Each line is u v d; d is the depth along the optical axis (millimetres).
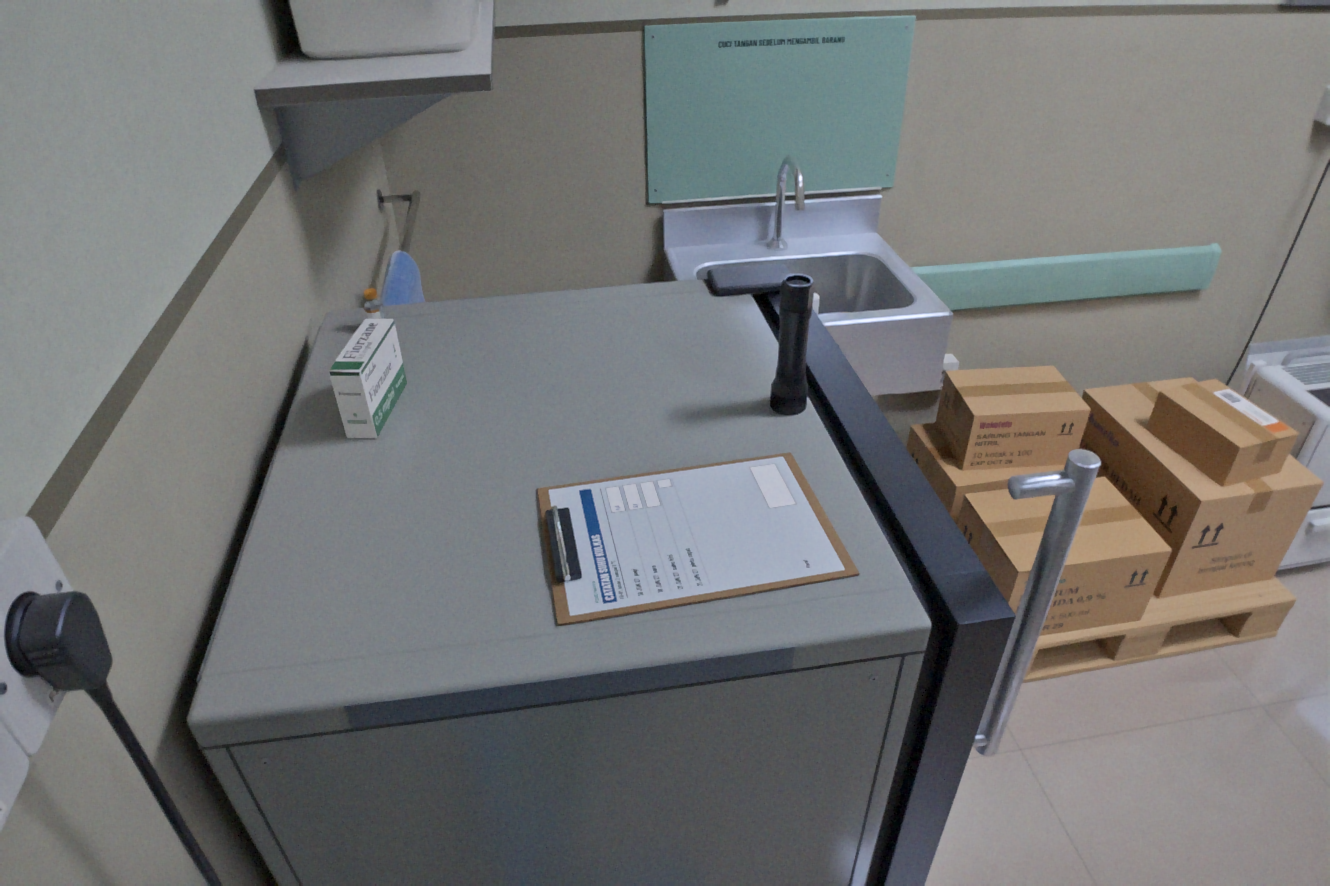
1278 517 1902
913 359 1694
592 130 1762
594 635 608
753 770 681
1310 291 2300
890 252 1882
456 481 755
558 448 793
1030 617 684
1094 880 1588
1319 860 1599
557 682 582
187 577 650
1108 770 1778
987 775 1777
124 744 436
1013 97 1859
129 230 611
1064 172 1982
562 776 646
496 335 972
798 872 790
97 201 568
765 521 700
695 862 750
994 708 755
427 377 900
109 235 580
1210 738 1832
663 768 660
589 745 629
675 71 1715
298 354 1007
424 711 578
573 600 632
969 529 1972
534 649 598
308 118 1025
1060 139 1933
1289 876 1577
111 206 587
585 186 1828
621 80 1715
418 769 614
